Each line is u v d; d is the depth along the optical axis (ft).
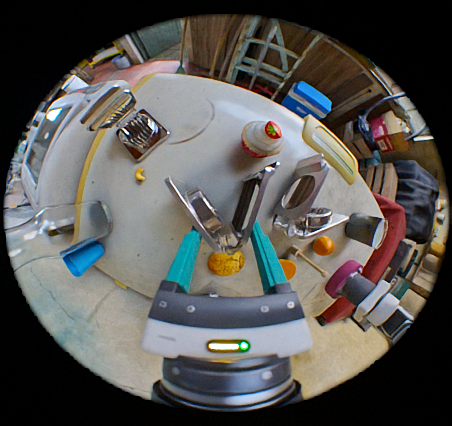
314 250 0.729
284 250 0.776
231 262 0.682
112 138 0.519
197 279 0.777
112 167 0.568
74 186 0.635
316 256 0.825
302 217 0.448
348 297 0.661
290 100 2.320
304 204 0.459
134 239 0.682
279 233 0.744
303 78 1.717
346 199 0.747
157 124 0.520
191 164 0.621
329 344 0.711
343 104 1.868
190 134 0.582
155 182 0.622
